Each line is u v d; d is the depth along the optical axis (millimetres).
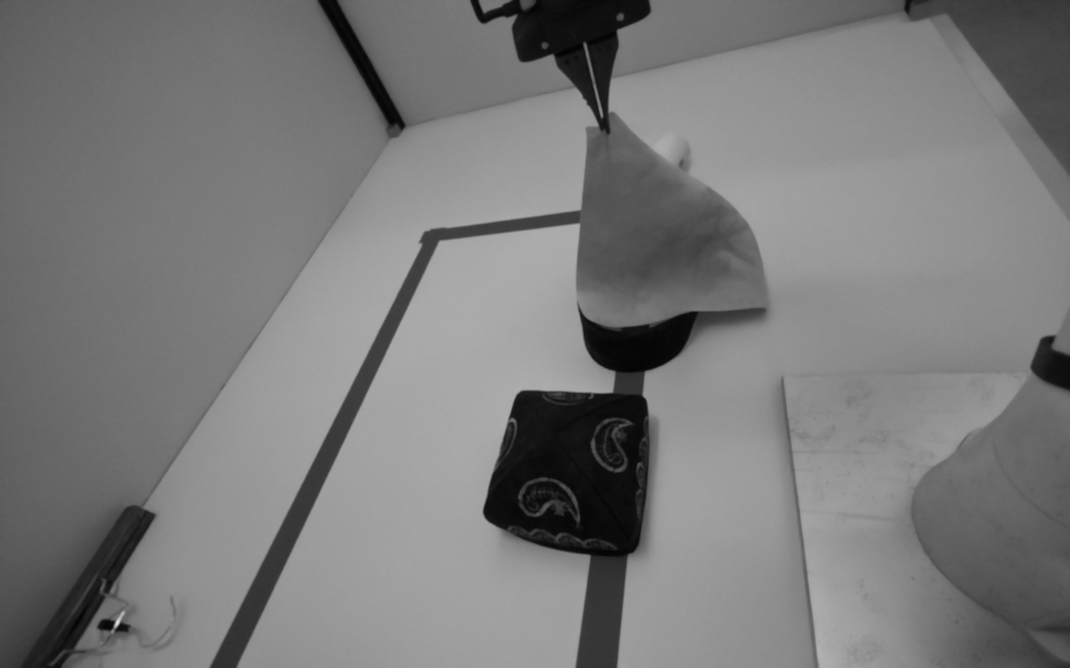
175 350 825
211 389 880
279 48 1049
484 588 531
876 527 442
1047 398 271
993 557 358
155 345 797
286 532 655
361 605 561
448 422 688
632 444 510
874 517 447
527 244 889
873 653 390
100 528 717
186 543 696
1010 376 487
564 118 1148
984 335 537
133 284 771
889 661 384
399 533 603
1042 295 545
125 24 776
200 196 876
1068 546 303
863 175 742
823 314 614
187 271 849
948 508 391
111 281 743
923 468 460
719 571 473
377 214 1133
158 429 795
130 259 768
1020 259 580
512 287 827
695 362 627
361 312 913
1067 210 604
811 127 851
